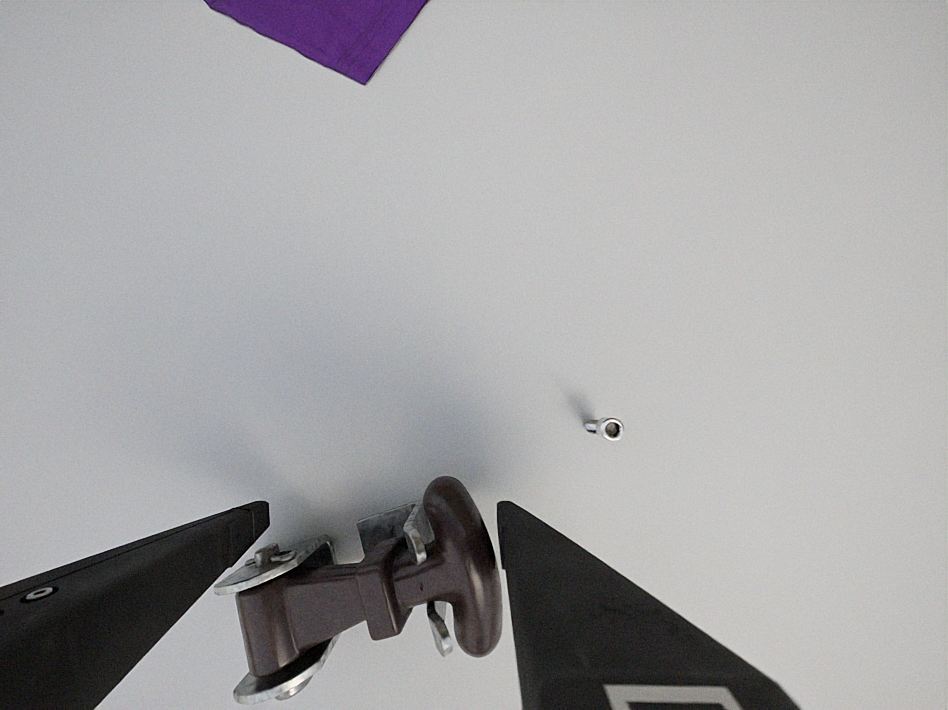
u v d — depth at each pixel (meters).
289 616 0.113
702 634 0.060
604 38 0.183
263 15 0.185
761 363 0.153
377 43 0.181
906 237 0.162
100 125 0.178
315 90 0.180
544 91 0.178
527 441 0.148
